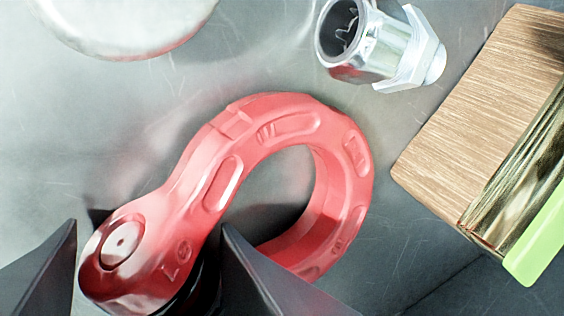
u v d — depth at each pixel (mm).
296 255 184
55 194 148
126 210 155
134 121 150
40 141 137
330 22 161
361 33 140
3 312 83
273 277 121
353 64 145
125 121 149
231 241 145
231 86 161
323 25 160
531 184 162
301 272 183
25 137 134
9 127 131
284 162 188
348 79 159
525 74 186
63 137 141
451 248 283
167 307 139
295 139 154
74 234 143
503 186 171
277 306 105
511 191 167
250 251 137
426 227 257
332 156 170
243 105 152
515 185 167
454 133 200
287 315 101
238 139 141
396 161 218
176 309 141
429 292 296
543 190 157
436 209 190
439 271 289
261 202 192
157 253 131
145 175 161
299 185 197
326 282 237
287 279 120
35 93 130
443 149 201
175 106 155
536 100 176
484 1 200
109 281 131
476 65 209
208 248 190
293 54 167
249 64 161
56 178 145
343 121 163
